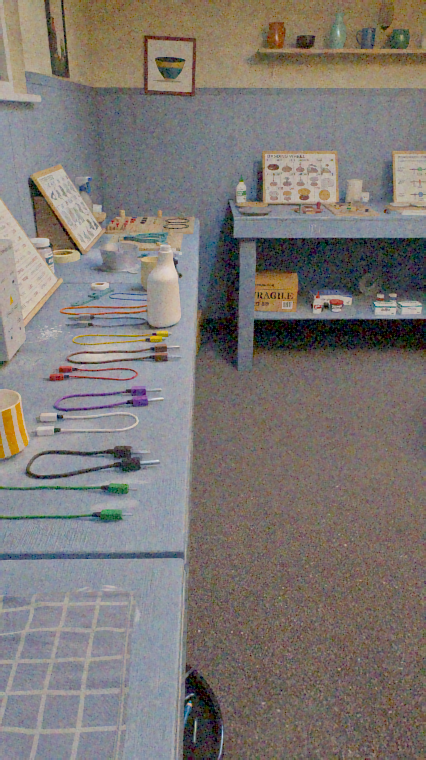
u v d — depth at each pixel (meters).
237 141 3.544
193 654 1.638
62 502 0.806
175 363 1.255
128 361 1.264
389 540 2.077
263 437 2.736
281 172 3.442
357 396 3.136
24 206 2.072
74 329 1.451
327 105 3.467
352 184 3.439
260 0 3.239
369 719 1.463
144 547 0.723
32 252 1.737
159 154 3.568
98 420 1.021
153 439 0.962
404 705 1.498
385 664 1.609
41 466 0.888
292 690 1.536
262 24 3.288
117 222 2.639
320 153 3.457
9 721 0.508
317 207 3.192
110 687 0.541
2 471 0.875
